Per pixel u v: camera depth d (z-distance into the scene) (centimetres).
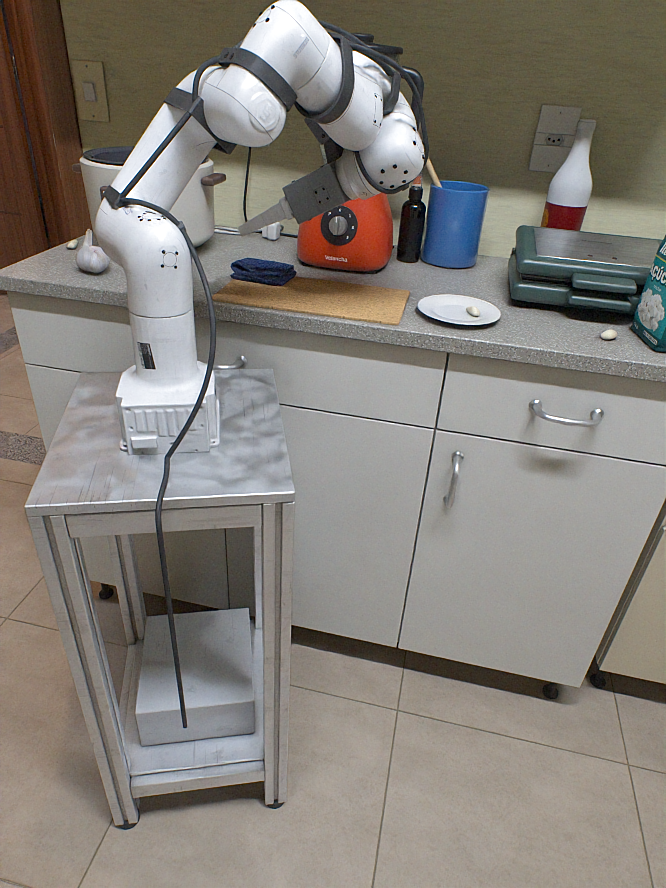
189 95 71.7
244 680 108.8
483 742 127.9
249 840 109.4
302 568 128.3
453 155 126.6
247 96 66.4
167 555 135.7
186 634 116.7
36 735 123.8
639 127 116.9
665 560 114.2
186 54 127.8
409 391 100.8
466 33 115.2
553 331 97.0
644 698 139.2
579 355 89.8
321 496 116.9
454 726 130.6
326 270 118.1
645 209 124.0
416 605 126.6
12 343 282.2
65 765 118.9
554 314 103.8
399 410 103.1
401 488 111.6
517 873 107.3
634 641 126.4
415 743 126.8
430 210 120.9
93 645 82.2
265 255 124.6
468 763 123.8
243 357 104.2
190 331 76.2
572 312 105.2
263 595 82.4
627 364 88.9
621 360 88.9
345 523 119.1
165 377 76.8
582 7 109.4
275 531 77.2
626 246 106.5
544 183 125.6
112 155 121.9
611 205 125.0
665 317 89.0
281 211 94.4
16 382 250.4
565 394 95.1
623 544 107.3
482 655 130.1
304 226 115.6
